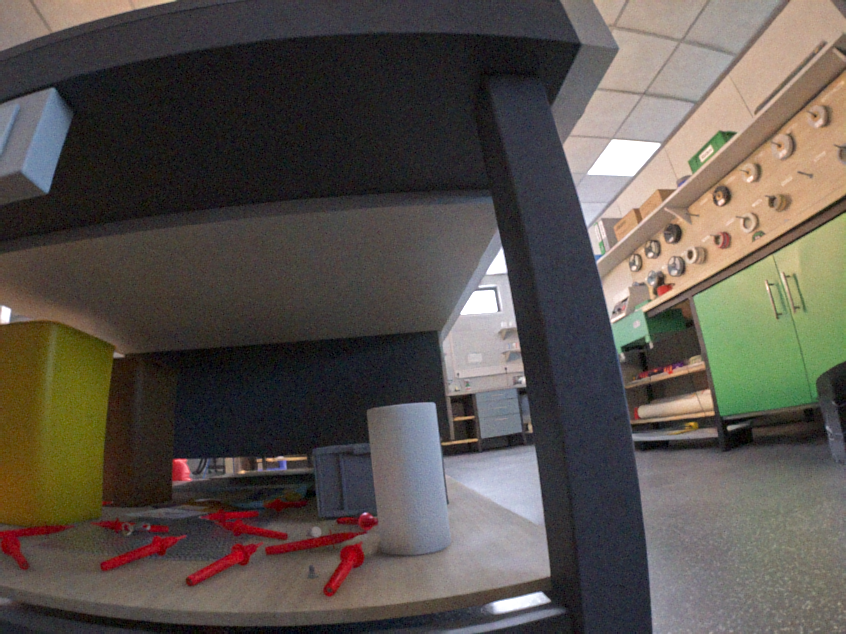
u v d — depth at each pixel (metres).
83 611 0.340
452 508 0.916
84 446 0.852
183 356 1.588
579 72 0.515
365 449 0.927
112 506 1.053
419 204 0.777
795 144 1.830
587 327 0.413
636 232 3.266
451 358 6.355
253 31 0.421
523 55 0.484
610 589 0.337
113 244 0.731
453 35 0.448
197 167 0.613
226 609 0.374
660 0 2.125
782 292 1.387
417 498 0.593
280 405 1.576
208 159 0.600
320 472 0.915
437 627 0.357
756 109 1.903
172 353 1.586
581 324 0.414
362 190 0.756
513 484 2.149
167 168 0.598
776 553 0.561
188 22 0.421
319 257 0.939
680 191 2.637
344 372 1.640
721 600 0.479
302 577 0.492
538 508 1.453
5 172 0.345
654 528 0.925
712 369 1.827
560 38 0.463
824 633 0.298
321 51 0.447
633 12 2.237
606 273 4.222
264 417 1.555
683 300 2.035
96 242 0.710
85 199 0.620
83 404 0.870
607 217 4.086
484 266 1.191
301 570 0.523
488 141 0.524
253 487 1.584
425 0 0.461
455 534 0.671
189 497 1.360
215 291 1.048
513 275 0.483
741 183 2.302
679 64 2.667
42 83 0.380
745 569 0.549
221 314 1.231
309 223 0.787
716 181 2.517
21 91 0.375
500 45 0.467
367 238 0.879
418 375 1.665
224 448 1.502
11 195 0.378
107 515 0.908
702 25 2.284
